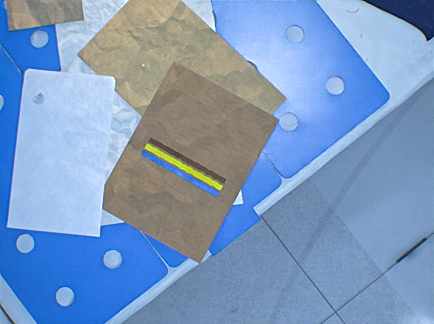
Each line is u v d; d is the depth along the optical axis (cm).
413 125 249.8
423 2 165.6
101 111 163.2
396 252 246.6
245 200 162.2
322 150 163.1
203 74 164.0
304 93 164.0
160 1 165.1
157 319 244.9
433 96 250.5
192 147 162.7
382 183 248.3
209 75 164.0
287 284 245.8
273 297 245.5
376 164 248.8
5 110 163.7
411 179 248.4
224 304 245.3
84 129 163.0
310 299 245.4
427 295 245.5
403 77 165.1
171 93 163.6
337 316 245.0
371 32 165.7
